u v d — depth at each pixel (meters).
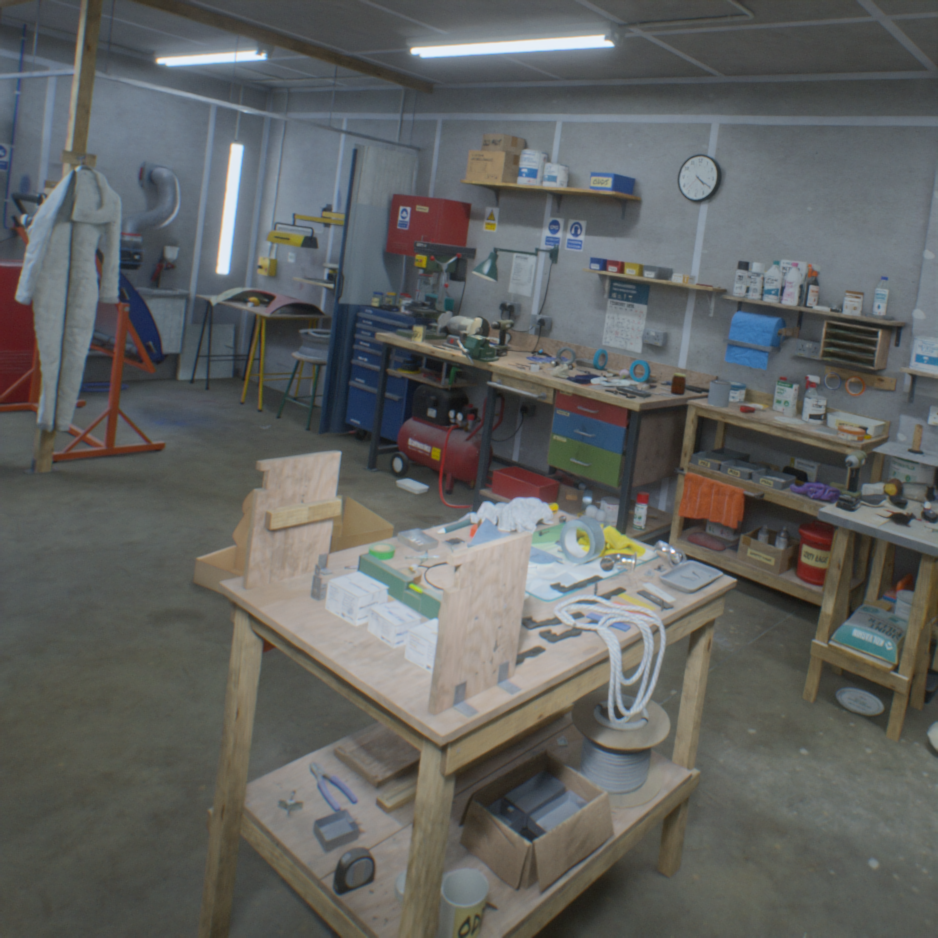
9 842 1.921
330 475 1.812
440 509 4.612
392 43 4.884
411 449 5.049
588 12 3.707
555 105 5.324
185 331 6.861
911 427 3.801
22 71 5.855
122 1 4.734
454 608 1.338
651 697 2.933
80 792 2.108
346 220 5.688
